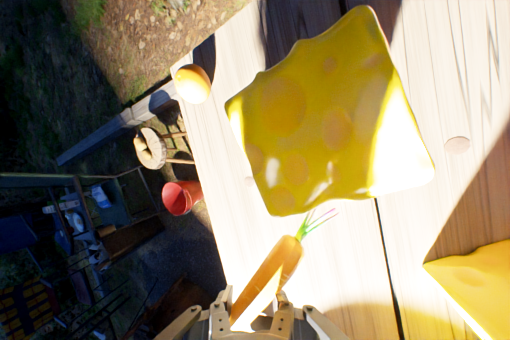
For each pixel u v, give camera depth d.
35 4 1.902
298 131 0.084
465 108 0.124
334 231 0.182
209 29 1.021
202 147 0.243
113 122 1.496
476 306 0.107
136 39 1.311
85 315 3.252
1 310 1.515
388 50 0.065
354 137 0.073
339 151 0.077
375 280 0.173
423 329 0.162
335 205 0.177
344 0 0.146
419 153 0.067
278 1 0.166
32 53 2.210
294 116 0.084
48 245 3.454
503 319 0.096
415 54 0.131
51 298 1.783
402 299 0.165
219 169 0.237
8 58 2.571
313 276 0.203
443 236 0.143
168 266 1.690
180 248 1.552
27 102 2.620
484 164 0.125
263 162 0.095
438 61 0.126
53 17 1.806
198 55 0.218
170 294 1.486
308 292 0.210
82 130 1.982
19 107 2.765
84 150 1.862
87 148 1.818
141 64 1.338
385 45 0.065
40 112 2.458
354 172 0.076
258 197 0.217
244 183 0.223
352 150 0.075
